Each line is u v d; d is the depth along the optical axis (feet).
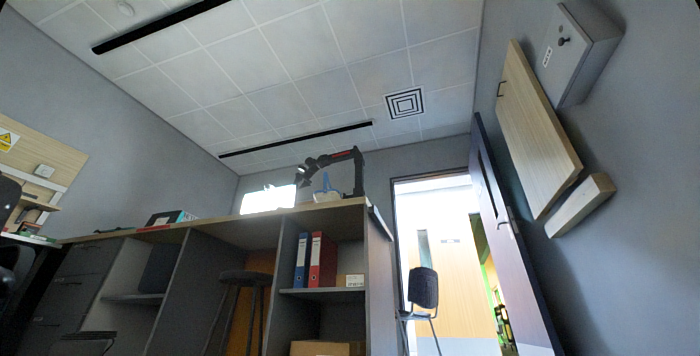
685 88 2.187
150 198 9.578
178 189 10.708
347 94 9.364
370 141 11.690
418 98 9.434
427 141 11.539
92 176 8.051
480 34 7.401
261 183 13.594
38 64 7.315
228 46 7.791
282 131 11.154
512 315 7.088
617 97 2.914
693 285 2.400
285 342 4.052
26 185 6.715
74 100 7.943
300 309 4.619
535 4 4.286
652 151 2.600
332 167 12.566
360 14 6.961
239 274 4.616
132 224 8.882
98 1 6.796
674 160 2.393
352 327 5.006
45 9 6.972
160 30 7.318
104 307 5.302
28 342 5.160
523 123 4.844
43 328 5.210
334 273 5.046
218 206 12.611
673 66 2.257
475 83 8.869
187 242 5.150
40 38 7.436
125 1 6.781
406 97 9.385
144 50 7.947
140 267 6.017
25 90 6.989
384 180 11.270
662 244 2.671
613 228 3.327
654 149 2.574
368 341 3.256
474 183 9.437
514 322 7.007
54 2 6.824
